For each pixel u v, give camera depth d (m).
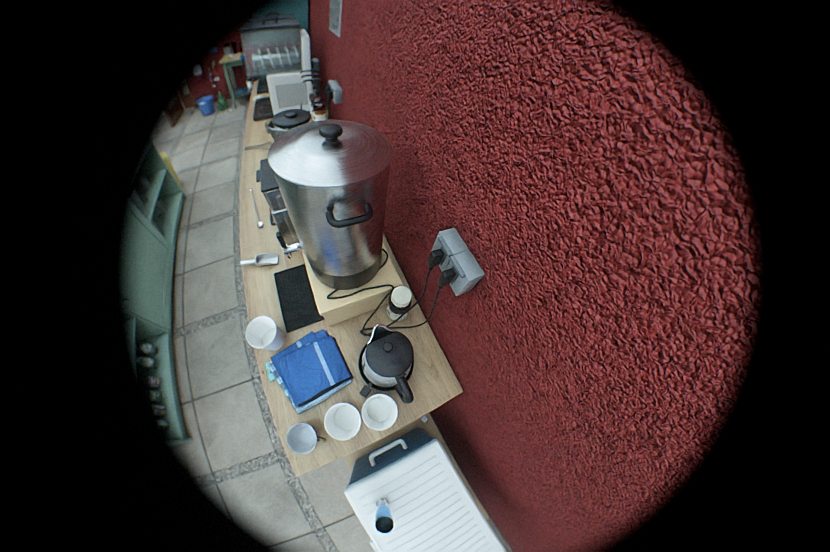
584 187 0.217
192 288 1.286
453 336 0.652
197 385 1.020
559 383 0.335
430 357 0.745
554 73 0.189
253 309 0.643
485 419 0.644
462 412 0.814
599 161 0.193
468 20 0.239
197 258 1.401
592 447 0.295
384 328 0.551
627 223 0.189
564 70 0.179
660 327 0.182
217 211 1.651
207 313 1.256
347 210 0.374
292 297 0.698
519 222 0.316
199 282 1.328
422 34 0.328
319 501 0.951
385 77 0.508
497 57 0.236
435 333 0.780
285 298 0.693
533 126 0.241
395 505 0.551
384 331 0.564
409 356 0.519
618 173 0.181
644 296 0.192
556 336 0.317
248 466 0.916
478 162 0.345
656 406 0.194
